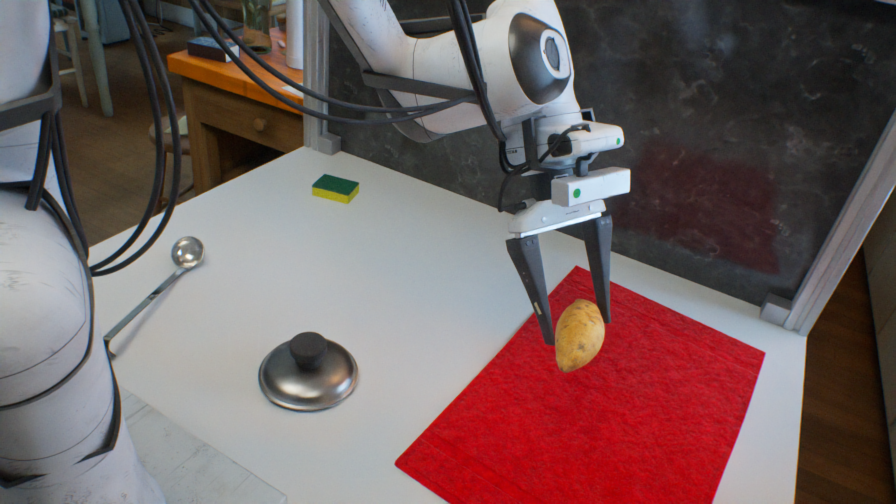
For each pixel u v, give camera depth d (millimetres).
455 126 605
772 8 865
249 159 2038
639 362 910
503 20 546
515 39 535
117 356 808
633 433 794
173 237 1047
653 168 1058
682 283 1107
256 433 733
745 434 818
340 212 1177
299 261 1031
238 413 754
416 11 1150
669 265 1123
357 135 1357
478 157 1226
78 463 486
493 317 966
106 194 2451
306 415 764
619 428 798
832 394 1945
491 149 1203
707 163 1008
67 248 384
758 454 791
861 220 897
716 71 939
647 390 862
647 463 755
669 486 730
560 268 1102
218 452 688
